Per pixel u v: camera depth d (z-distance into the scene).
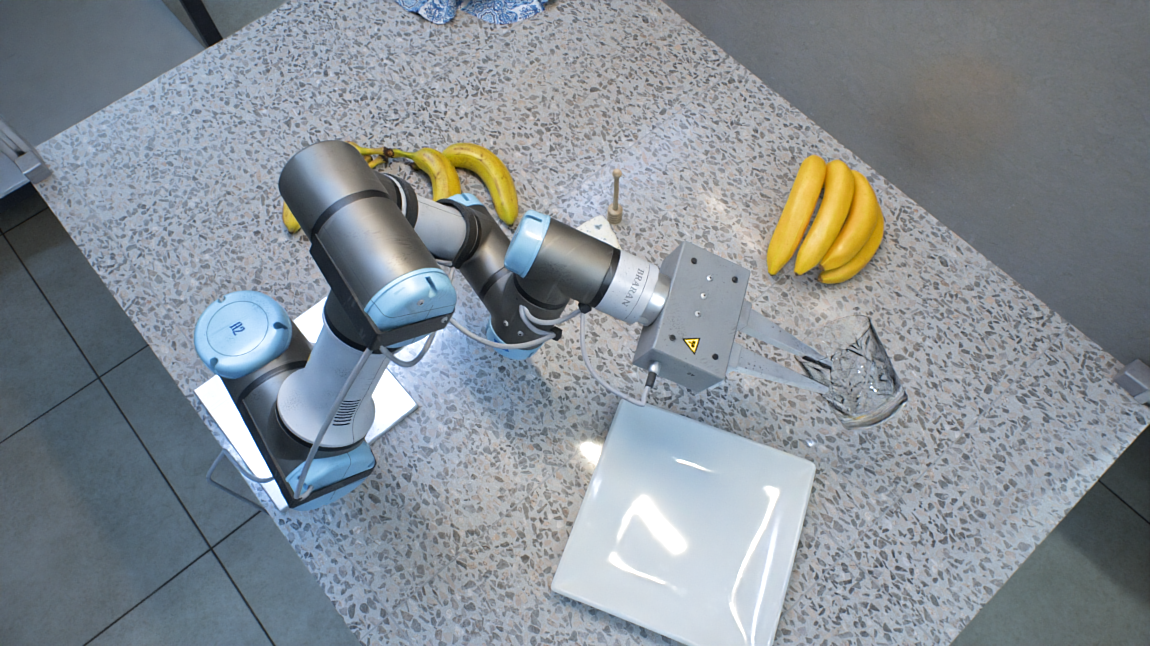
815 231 0.967
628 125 1.132
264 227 1.070
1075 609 1.626
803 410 0.953
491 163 1.065
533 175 1.099
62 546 1.706
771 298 1.016
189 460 1.779
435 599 0.870
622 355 0.986
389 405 0.950
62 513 1.735
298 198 0.625
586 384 0.971
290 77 1.177
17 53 1.973
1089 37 0.758
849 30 0.976
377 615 0.864
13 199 1.835
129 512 1.734
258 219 1.075
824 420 0.948
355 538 0.898
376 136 1.130
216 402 0.955
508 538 0.896
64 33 1.999
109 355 1.888
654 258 1.042
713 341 0.745
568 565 0.862
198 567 1.683
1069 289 0.963
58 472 1.773
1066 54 0.785
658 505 0.900
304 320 0.999
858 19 0.955
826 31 1.006
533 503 0.911
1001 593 1.640
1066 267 0.945
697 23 1.195
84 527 1.722
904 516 0.900
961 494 0.909
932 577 0.873
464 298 1.022
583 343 0.752
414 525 0.903
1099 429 0.939
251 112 1.151
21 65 1.958
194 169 1.111
